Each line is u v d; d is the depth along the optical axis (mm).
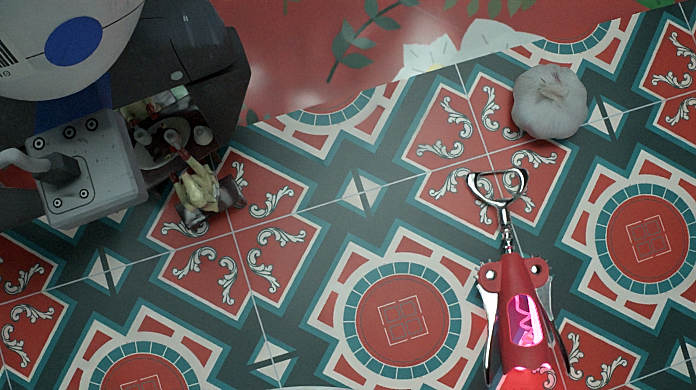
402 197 452
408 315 443
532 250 449
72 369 437
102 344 439
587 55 466
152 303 442
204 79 338
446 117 459
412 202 452
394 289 445
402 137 457
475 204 452
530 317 428
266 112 461
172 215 449
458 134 458
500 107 460
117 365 437
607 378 439
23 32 172
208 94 349
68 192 243
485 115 460
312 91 463
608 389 439
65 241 447
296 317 442
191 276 445
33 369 436
